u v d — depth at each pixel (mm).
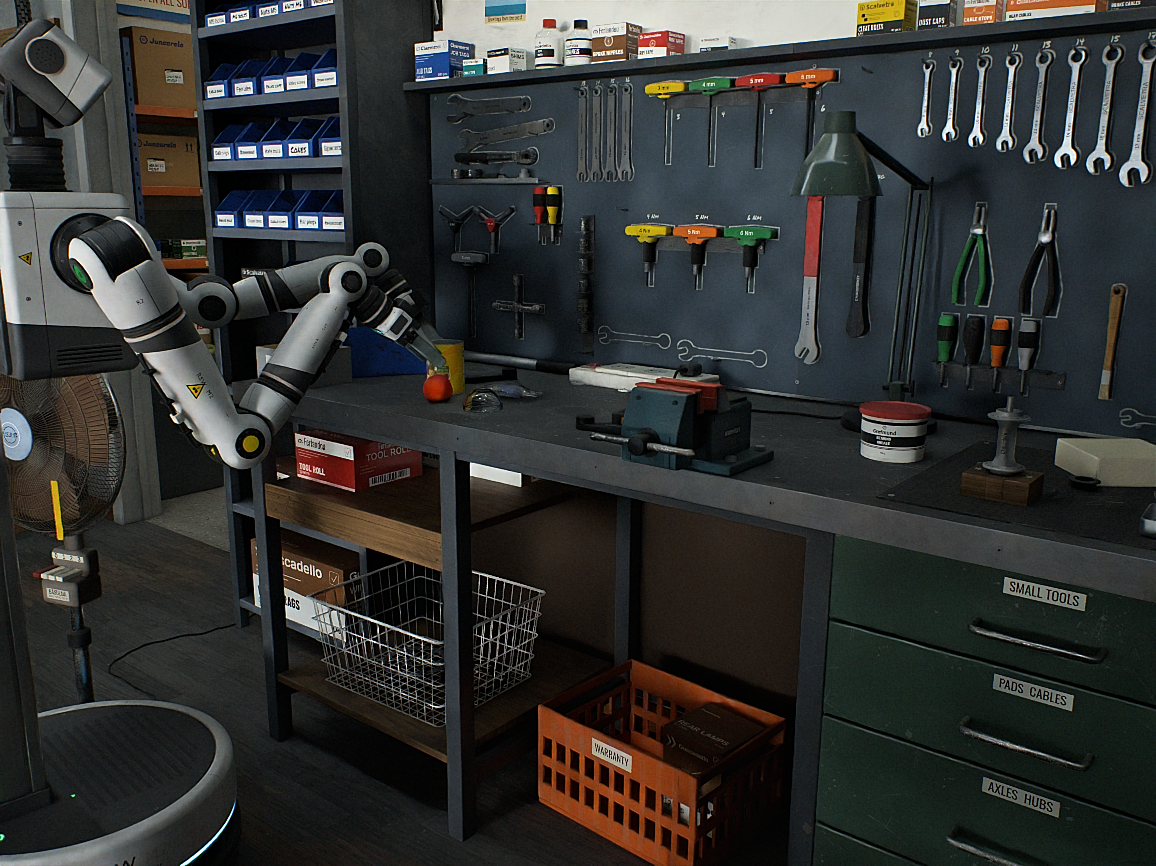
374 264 1948
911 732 1315
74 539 2107
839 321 1893
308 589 2709
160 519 3959
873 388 1874
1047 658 1189
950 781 1292
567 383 2152
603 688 2296
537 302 2351
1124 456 1366
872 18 1702
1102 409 1636
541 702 2167
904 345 1745
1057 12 1521
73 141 3636
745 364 2034
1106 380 1607
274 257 2886
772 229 1929
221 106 2575
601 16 2128
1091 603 1148
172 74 5525
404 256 2469
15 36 1449
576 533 2426
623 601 2311
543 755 2067
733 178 1980
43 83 1446
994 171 1677
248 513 2822
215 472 4379
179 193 5610
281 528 3041
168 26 5982
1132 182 1555
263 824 2017
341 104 2286
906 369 1828
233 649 2809
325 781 2169
